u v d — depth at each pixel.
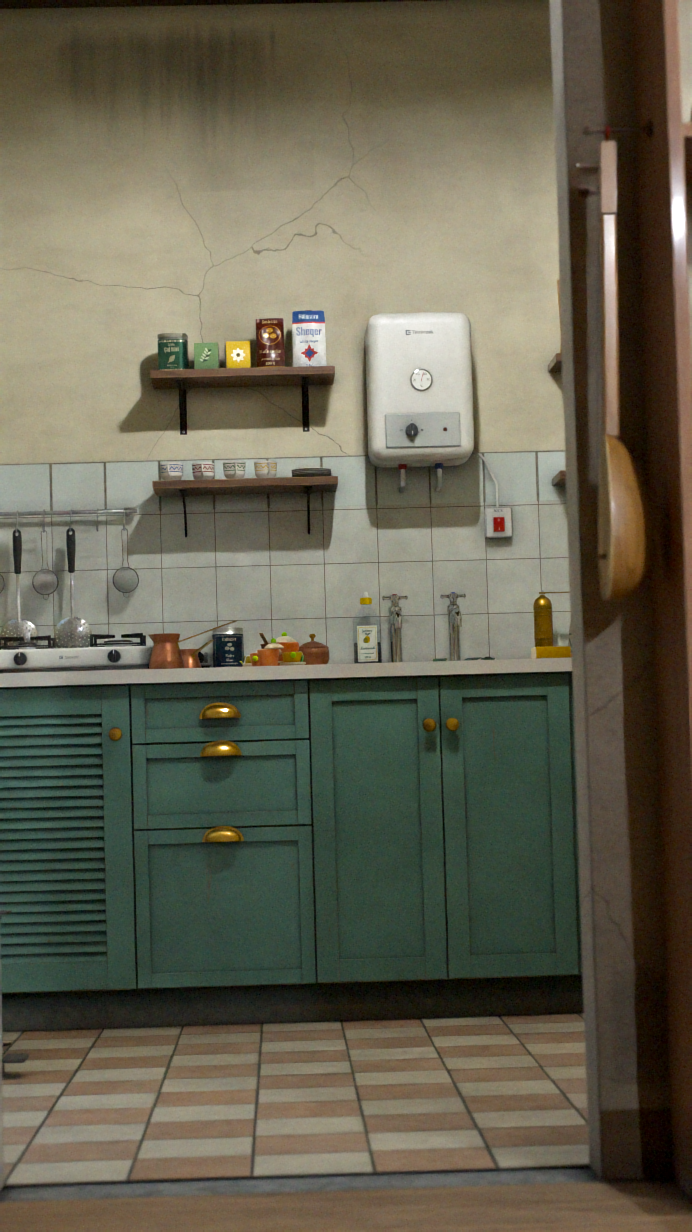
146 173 6.694
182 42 6.718
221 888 6.019
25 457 6.638
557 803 6.047
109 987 5.989
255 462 6.528
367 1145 4.142
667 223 3.556
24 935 6.001
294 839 6.024
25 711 6.023
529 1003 6.095
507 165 6.724
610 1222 3.420
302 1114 4.518
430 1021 5.998
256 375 6.473
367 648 6.543
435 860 6.030
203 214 6.692
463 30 6.743
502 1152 4.030
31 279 6.667
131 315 6.669
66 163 6.689
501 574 6.652
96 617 6.613
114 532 6.629
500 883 6.040
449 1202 3.604
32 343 6.656
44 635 6.607
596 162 3.835
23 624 6.539
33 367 6.652
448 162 6.720
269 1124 4.407
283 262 6.689
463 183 6.717
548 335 6.698
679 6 3.847
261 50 6.723
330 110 6.719
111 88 6.705
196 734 6.032
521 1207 3.547
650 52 3.670
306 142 6.712
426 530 6.653
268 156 6.706
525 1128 4.277
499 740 6.061
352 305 6.687
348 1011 6.081
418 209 6.709
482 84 6.736
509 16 6.749
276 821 6.025
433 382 6.443
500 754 6.059
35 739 6.027
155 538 6.631
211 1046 5.613
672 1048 3.717
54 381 6.652
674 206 3.521
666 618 3.662
